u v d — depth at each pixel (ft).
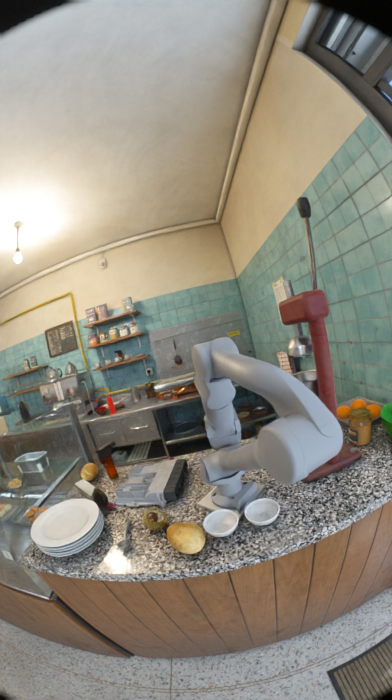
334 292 3.120
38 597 1.169
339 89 0.900
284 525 1.267
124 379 8.718
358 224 2.071
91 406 7.626
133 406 7.322
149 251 8.317
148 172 4.640
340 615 1.384
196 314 8.579
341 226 2.400
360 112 0.955
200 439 9.006
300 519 1.266
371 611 1.268
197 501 1.821
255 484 1.721
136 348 8.629
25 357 8.515
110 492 2.201
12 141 1.955
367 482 1.309
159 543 1.369
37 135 2.170
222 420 1.604
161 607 1.195
